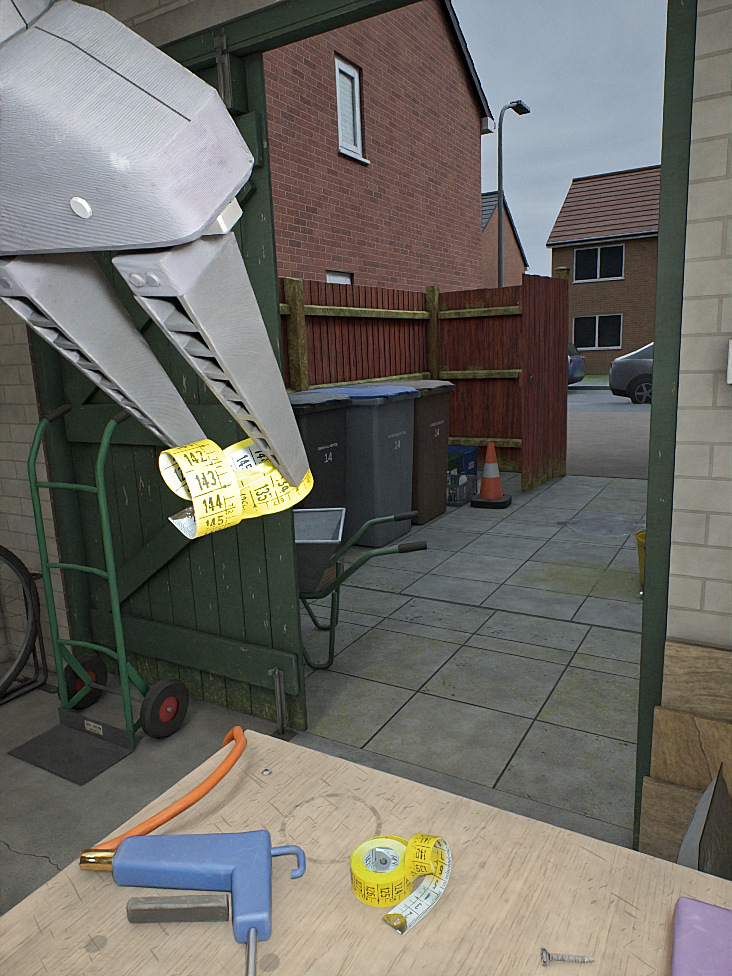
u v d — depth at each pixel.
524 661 2.768
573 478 6.372
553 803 1.912
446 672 2.704
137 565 2.524
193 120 0.165
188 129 0.164
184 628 2.490
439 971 0.417
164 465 0.277
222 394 0.239
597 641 2.921
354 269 7.953
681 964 0.312
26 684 2.731
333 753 2.194
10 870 1.748
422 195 9.336
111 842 0.519
